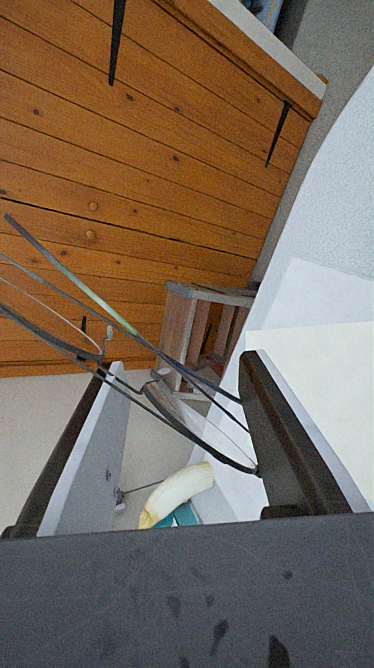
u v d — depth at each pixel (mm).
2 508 760
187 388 1006
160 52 900
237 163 1224
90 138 930
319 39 1268
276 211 1479
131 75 896
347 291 328
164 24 870
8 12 714
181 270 1376
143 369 1601
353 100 325
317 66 1275
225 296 875
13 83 782
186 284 1004
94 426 63
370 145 308
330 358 344
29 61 775
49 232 1017
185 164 1121
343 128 335
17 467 875
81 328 1278
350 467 322
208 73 994
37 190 935
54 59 796
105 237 1120
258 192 1353
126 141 983
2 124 814
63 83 831
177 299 957
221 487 537
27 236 88
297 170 1365
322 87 1226
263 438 69
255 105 1131
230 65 1014
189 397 979
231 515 511
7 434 973
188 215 1241
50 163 914
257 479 453
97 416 66
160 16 856
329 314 347
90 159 960
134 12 824
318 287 361
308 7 1320
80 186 988
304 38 1338
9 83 779
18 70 774
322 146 359
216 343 1483
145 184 1088
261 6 1313
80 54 816
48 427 1048
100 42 823
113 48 841
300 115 1258
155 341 1537
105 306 80
